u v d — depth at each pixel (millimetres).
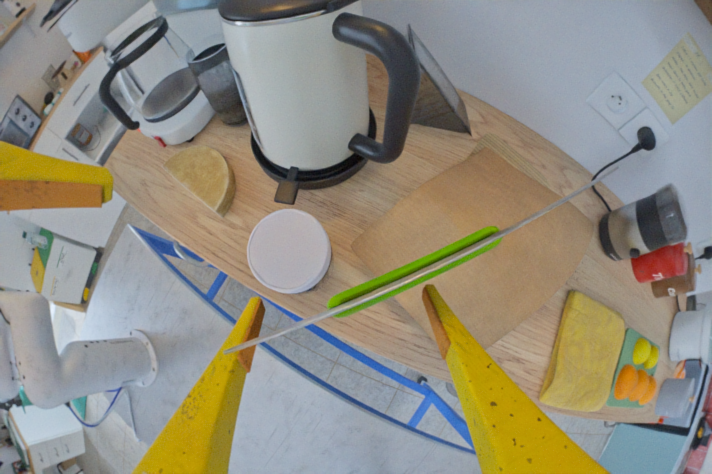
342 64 173
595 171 356
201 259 740
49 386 94
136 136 330
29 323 99
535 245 231
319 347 1092
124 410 314
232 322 414
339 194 316
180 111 295
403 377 888
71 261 844
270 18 116
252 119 224
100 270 1083
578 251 242
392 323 280
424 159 337
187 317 389
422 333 278
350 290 128
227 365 63
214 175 286
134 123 237
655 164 232
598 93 225
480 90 366
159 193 304
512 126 369
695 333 178
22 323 85
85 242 920
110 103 181
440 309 83
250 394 364
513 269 226
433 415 1027
